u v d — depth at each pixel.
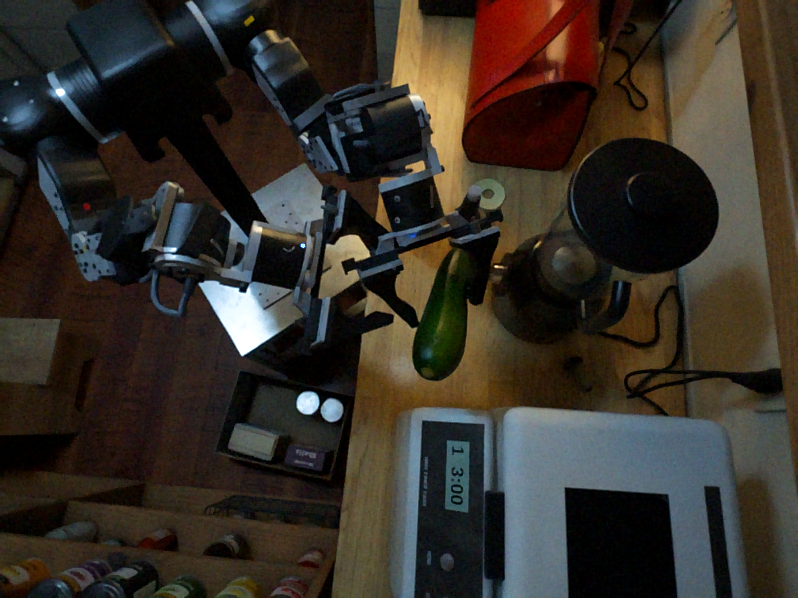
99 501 1.267
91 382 1.687
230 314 1.264
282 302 1.272
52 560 0.819
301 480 1.590
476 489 0.482
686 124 0.842
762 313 0.620
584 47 0.703
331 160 0.566
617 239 0.446
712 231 0.448
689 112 0.836
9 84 0.573
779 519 0.563
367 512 0.721
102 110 0.597
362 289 1.773
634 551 0.433
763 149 0.275
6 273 1.804
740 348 0.655
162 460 1.612
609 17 0.940
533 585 0.427
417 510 0.508
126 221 0.419
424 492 0.509
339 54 2.069
